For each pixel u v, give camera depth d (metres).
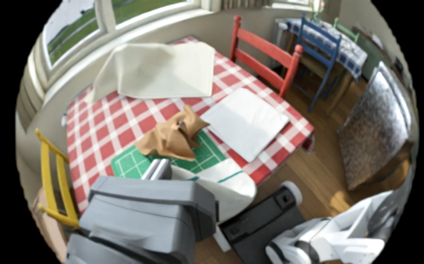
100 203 0.095
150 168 0.166
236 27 0.698
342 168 1.183
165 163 0.178
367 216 0.212
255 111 0.541
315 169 1.201
